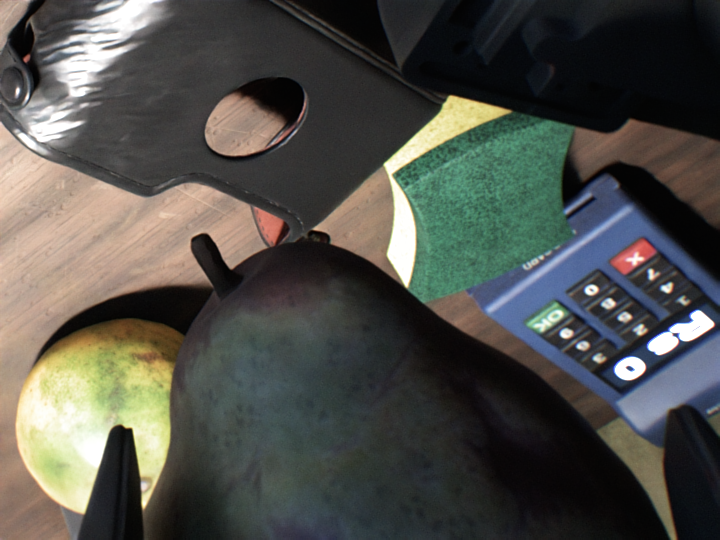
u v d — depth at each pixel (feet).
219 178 1.291
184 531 0.544
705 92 0.733
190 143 1.236
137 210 1.487
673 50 0.709
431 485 0.505
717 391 1.980
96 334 1.533
